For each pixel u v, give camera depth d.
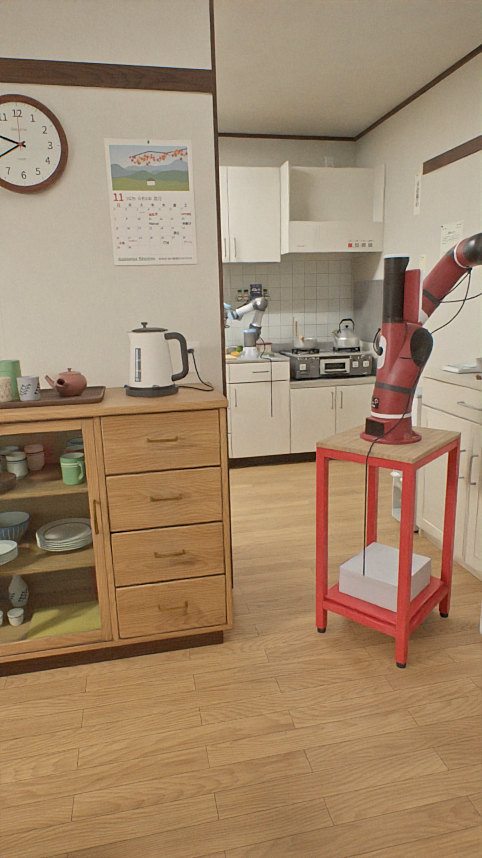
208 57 1.872
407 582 1.722
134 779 1.407
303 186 3.799
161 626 1.846
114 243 1.934
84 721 1.607
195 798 1.348
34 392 1.693
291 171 3.761
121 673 1.812
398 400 1.789
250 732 1.550
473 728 1.543
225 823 1.282
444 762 1.433
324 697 1.678
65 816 1.310
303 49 2.666
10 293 1.902
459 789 1.354
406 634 1.772
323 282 4.354
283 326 4.364
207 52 1.868
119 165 1.884
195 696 1.697
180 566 1.813
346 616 1.907
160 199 1.934
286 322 4.362
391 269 1.733
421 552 2.610
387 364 1.792
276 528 2.928
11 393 1.702
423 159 3.268
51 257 1.905
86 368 2.009
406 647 1.787
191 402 1.691
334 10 2.312
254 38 2.540
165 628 1.850
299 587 2.323
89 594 2.119
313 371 3.959
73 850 1.228
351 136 4.123
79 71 1.791
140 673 1.809
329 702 1.657
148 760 1.464
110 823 1.289
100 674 1.810
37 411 1.605
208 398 1.744
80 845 1.239
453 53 2.754
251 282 4.236
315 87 3.149
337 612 1.930
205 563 1.829
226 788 1.374
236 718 1.603
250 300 4.235
